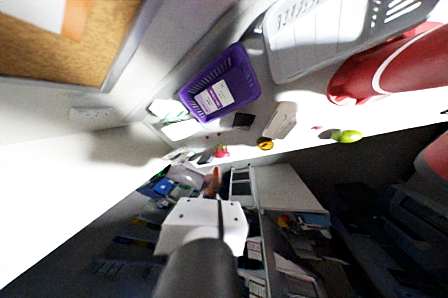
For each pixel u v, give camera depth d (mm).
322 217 825
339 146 1231
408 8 185
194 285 66
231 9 180
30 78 144
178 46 209
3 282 212
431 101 262
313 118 348
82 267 1126
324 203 2245
